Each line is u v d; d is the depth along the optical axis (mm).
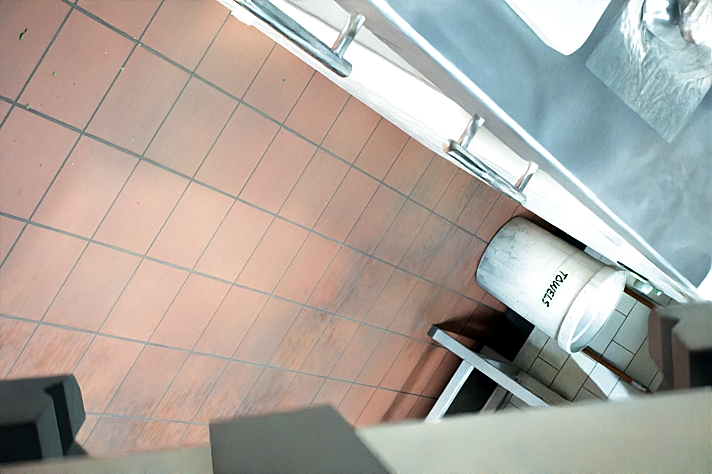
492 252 3231
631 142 865
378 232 2710
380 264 2802
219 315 2367
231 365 2507
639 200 950
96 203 1906
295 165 2298
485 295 3425
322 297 2663
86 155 1829
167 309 2216
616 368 3434
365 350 2986
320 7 1422
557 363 3529
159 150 1958
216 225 2197
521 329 3586
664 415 77
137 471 77
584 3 643
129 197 1961
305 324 2668
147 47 1810
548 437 76
